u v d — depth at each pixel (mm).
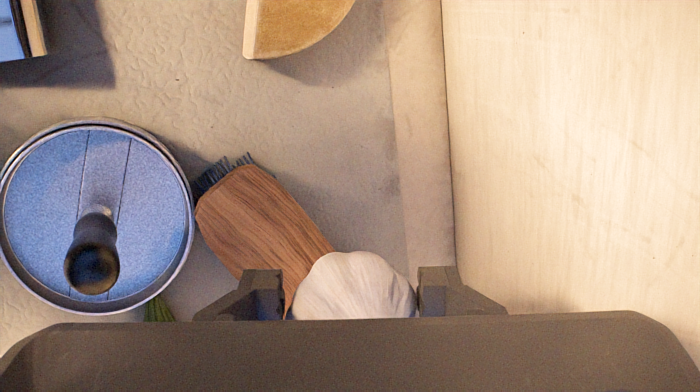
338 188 387
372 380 127
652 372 135
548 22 280
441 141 416
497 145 366
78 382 116
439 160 423
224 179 306
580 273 331
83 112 274
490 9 319
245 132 333
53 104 263
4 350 301
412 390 125
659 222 260
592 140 284
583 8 254
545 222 347
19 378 112
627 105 253
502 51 325
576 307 346
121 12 262
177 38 285
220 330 139
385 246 431
